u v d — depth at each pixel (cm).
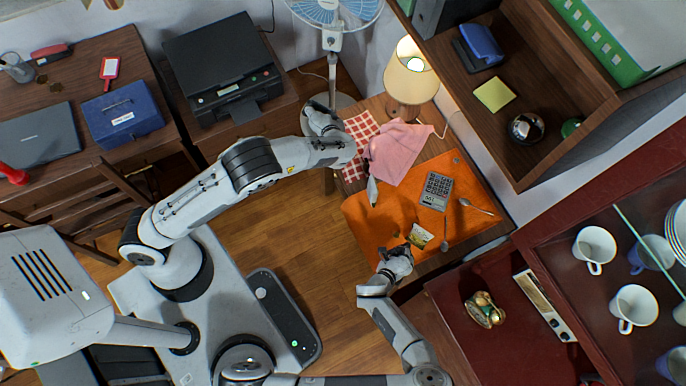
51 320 49.3
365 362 212.7
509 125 107.4
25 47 179.3
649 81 68.6
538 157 105.7
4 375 209.5
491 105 109.6
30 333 47.2
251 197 242.2
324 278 226.8
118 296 121.8
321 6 164.8
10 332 48.4
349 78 270.2
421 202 163.2
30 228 56.8
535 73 114.3
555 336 135.4
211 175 87.1
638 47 70.3
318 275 227.3
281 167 88.0
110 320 54.9
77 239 189.1
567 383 130.7
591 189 72.0
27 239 55.1
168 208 95.6
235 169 84.1
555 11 73.4
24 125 169.6
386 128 173.3
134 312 120.4
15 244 53.7
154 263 107.1
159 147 170.9
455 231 161.4
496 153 106.0
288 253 231.3
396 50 145.9
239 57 179.1
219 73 176.3
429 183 166.1
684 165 55.7
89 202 192.7
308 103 133.3
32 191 145.9
